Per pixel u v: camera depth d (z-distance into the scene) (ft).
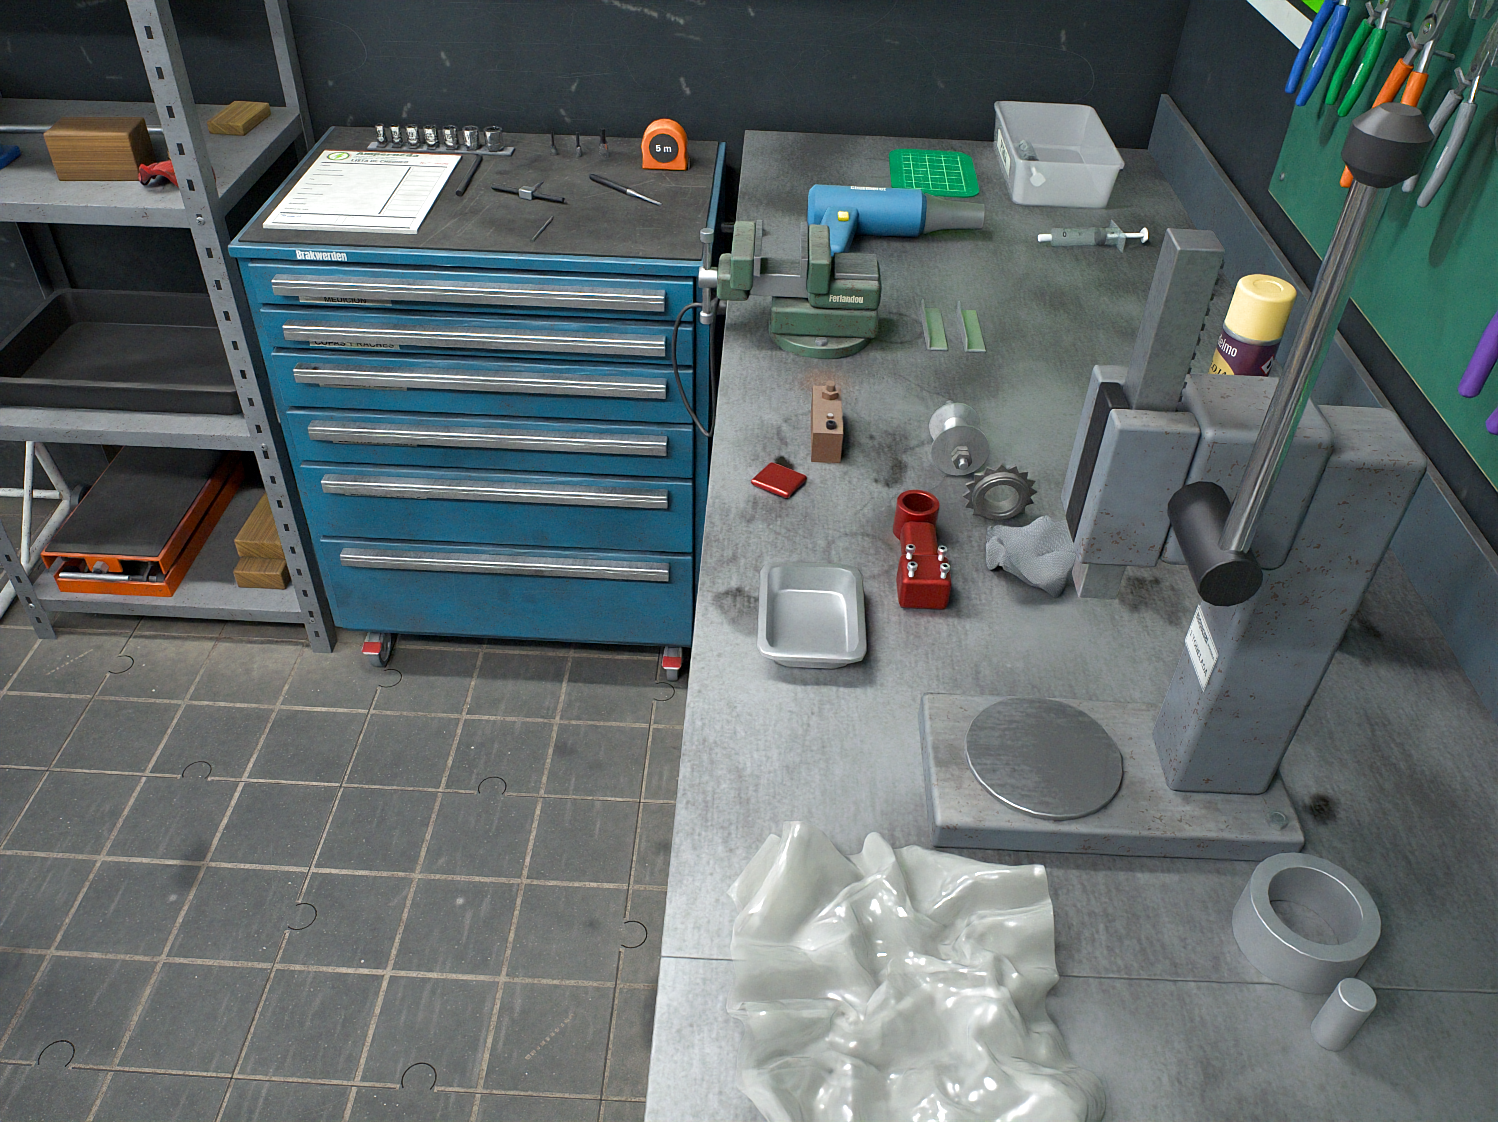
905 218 5.171
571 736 6.676
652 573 6.247
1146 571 3.550
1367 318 3.863
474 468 5.986
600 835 6.160
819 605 3.380
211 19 6.059
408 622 6.648
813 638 3.274
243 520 7.554
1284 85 4.704
